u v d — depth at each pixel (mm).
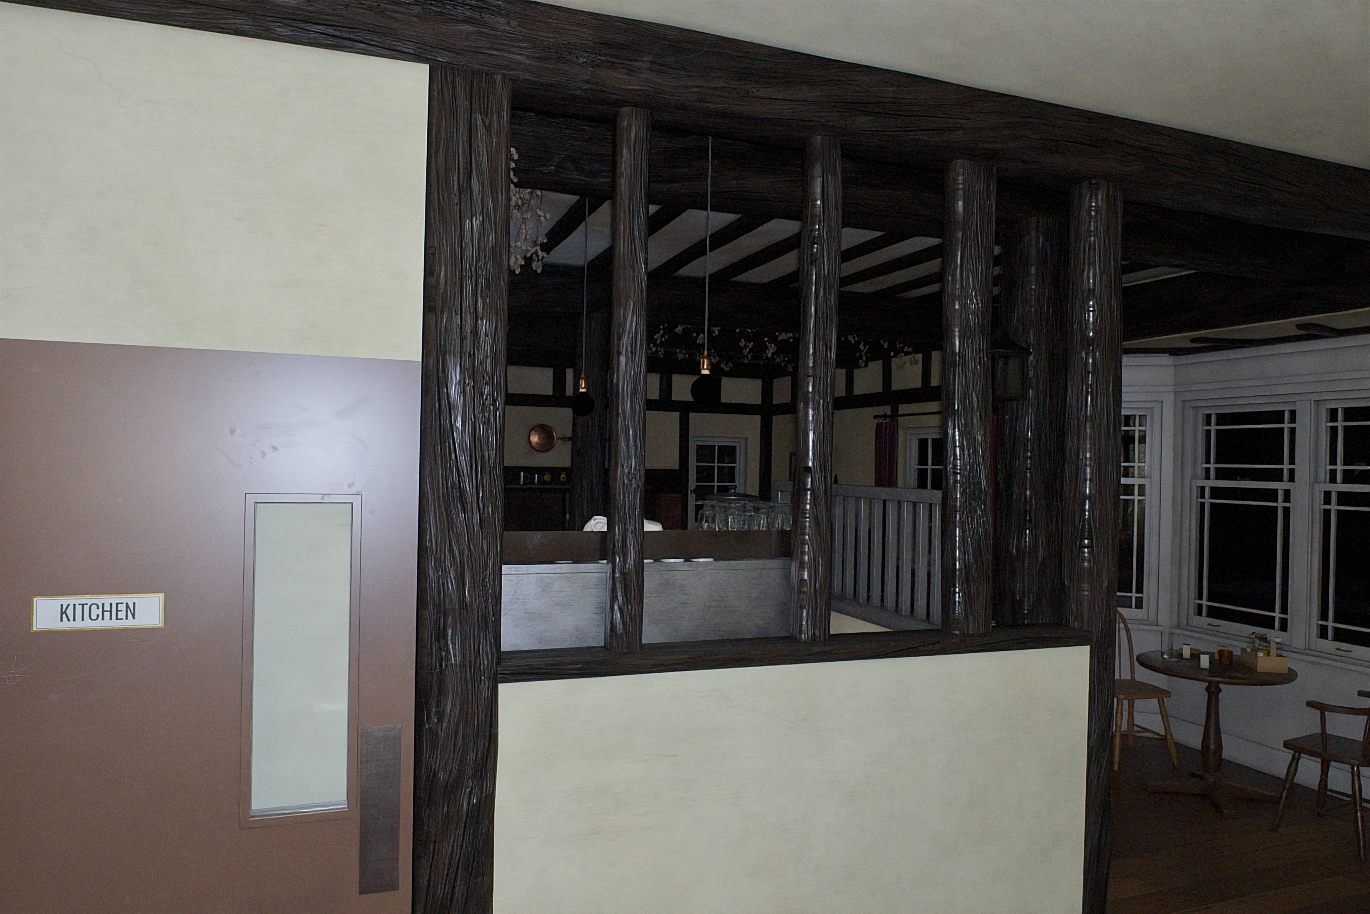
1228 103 2597
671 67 2220
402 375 1833
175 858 1690
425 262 2126
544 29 2120
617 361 2279
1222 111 2656
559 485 9796
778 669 2358
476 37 2064
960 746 2555
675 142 3317
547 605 2315
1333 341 5223
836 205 2478
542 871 2148
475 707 2086
